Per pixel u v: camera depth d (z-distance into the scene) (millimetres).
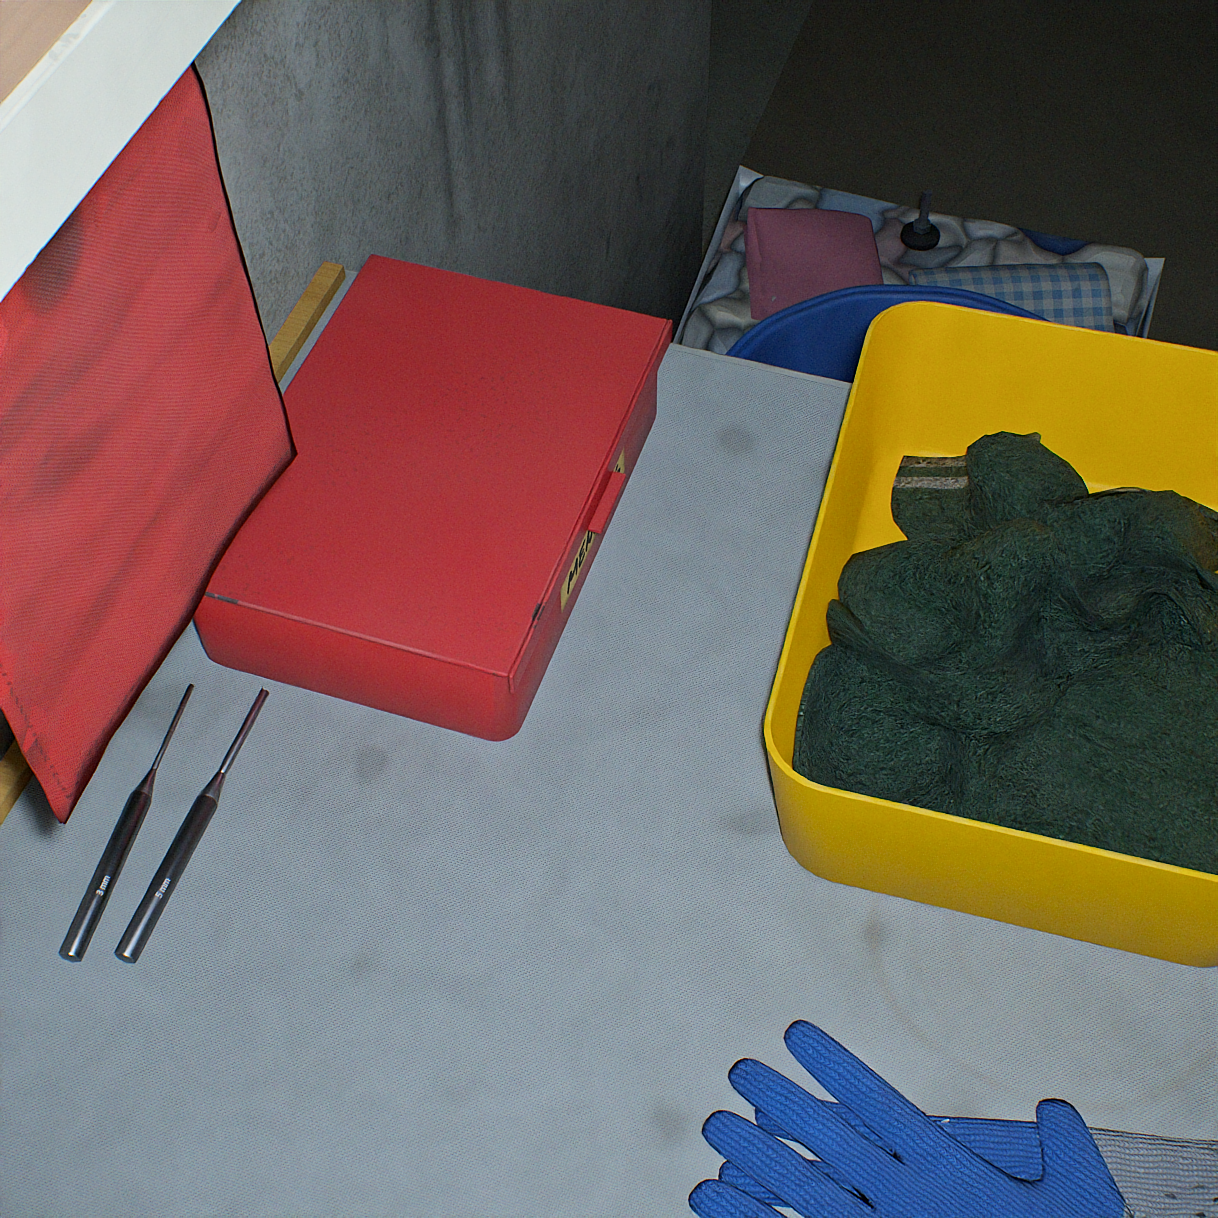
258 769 806
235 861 776
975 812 753
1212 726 804
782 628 854
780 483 913
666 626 855
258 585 786
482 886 767
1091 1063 713
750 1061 712
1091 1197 671
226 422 548
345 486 823
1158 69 2619
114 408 480
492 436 842
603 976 740
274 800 796
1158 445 876
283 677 826
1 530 442
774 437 933
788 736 753
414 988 737
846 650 811
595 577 875
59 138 291
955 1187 675
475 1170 689
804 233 1763
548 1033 724
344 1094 709
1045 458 862
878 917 756
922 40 2671
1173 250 2365
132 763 809
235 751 805
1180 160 2484
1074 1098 704
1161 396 854
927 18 2707
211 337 524
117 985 740
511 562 793
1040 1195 673
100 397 471
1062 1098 704
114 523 498
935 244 1779
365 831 785
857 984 736
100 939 753
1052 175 2467
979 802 755
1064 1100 699
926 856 708
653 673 838
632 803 793
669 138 1814
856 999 732
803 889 765
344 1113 704
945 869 715
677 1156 691
